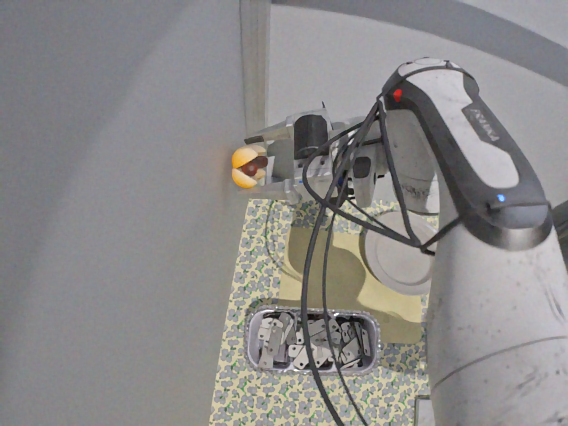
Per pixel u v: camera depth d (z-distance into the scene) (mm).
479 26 355
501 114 496
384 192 800
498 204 145
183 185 294
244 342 624
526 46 358
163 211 253
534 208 142
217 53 316
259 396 614
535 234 139
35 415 109
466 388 135
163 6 171
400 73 262
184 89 248
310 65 484
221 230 510
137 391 230
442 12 353
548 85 406
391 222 768
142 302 232
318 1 375
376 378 643
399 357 665
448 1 334
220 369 631
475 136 183
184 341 364
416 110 234
